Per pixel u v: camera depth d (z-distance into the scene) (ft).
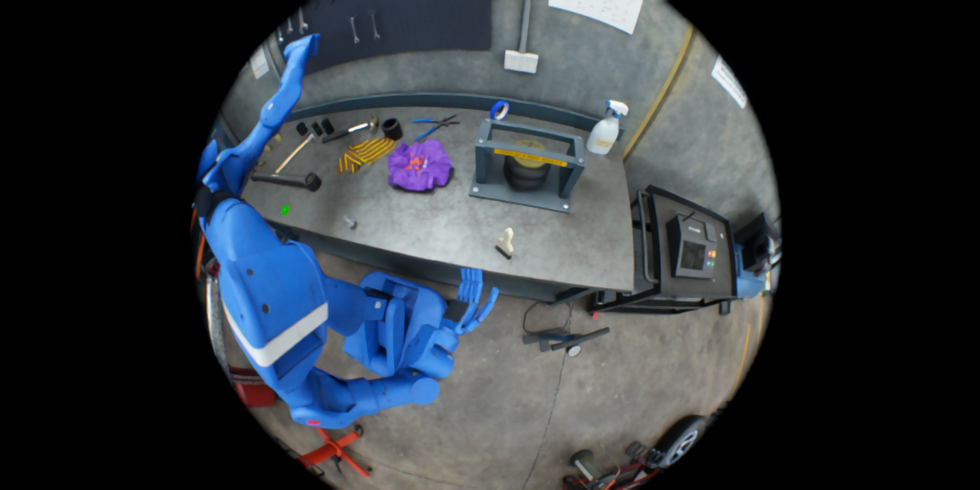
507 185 2.618
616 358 4.517
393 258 4.697
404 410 4.038
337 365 4.306
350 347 3.449
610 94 2.417
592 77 2.271
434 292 3.916
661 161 3.167
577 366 4.503
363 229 2.447
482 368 4.522
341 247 4.750
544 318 4.937
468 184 2.661
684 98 1.864
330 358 4.352
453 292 5.127
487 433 3.892
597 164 2.835
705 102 1.673
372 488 2.632
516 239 2.434
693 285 2.523
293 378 0.565
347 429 3.589
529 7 1.516
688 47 1.100
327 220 2.484
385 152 2.842
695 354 4.269
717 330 4.445
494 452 3.663
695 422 2.548
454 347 1.700
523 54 2.163
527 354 4.643
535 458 3.551
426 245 2.395
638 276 3.579
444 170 2.599
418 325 3.685
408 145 2.886
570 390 4.284
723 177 2.664
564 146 2.921
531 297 4.468
